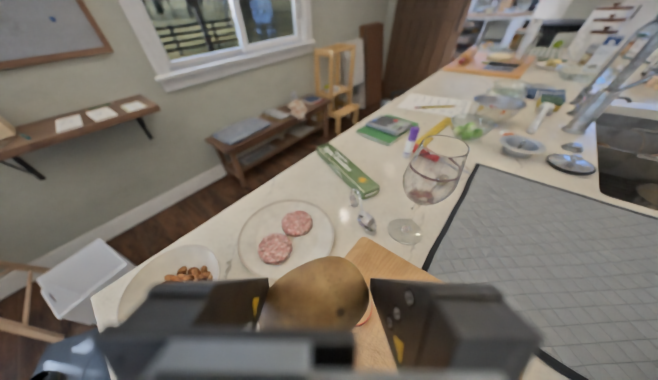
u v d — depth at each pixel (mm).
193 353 53
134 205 1698
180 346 55
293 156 2382
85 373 763
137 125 1478
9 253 1298
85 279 1330
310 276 147
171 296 76
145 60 1357
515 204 473
